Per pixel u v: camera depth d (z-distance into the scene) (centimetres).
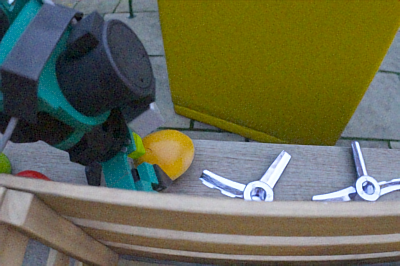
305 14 75.7
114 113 23.6
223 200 14.2
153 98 19.6
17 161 39.1
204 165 38.0
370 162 37.1
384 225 14.7
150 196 14.5
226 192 35.5
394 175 35.5
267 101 110.6
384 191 33.6
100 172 37.4
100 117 19.7
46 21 14.4
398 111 143.6
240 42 94.3
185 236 20.0
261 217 14.0
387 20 64.6
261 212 13.8
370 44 72.6
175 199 14.4
